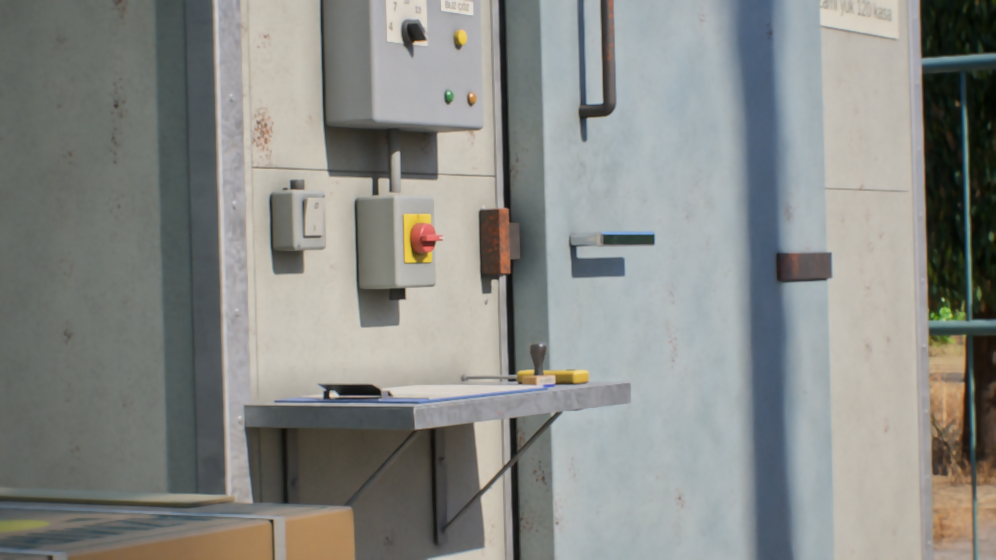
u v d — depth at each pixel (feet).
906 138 16.805
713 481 13.577
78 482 10.771
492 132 12.197
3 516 5.636
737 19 13.960
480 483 12.031
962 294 34.410
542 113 12.104
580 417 12.329
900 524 16.570
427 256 11.235
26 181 10.905
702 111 13.558
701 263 13.508
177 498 5.846
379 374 11.307
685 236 13.351
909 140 16.850
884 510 16.339
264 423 10.342
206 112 10.330
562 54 12.253
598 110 12.314
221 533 5.251
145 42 10.527
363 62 10.840
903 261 16.710
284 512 5.565
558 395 10.920
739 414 13.872
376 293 11.300
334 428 10.151
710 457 13.552
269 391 10.589
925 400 16.947
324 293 10.951
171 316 10.475
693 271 13.423
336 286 11.031
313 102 10.910
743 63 14.014
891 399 16.480
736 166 13.907
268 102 10.627
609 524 12.560
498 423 12.186
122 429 10.631
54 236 10.822
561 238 12.205
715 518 13.589
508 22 12.199
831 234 15.692
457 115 11.378
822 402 14.847
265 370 10.568
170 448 10.490
